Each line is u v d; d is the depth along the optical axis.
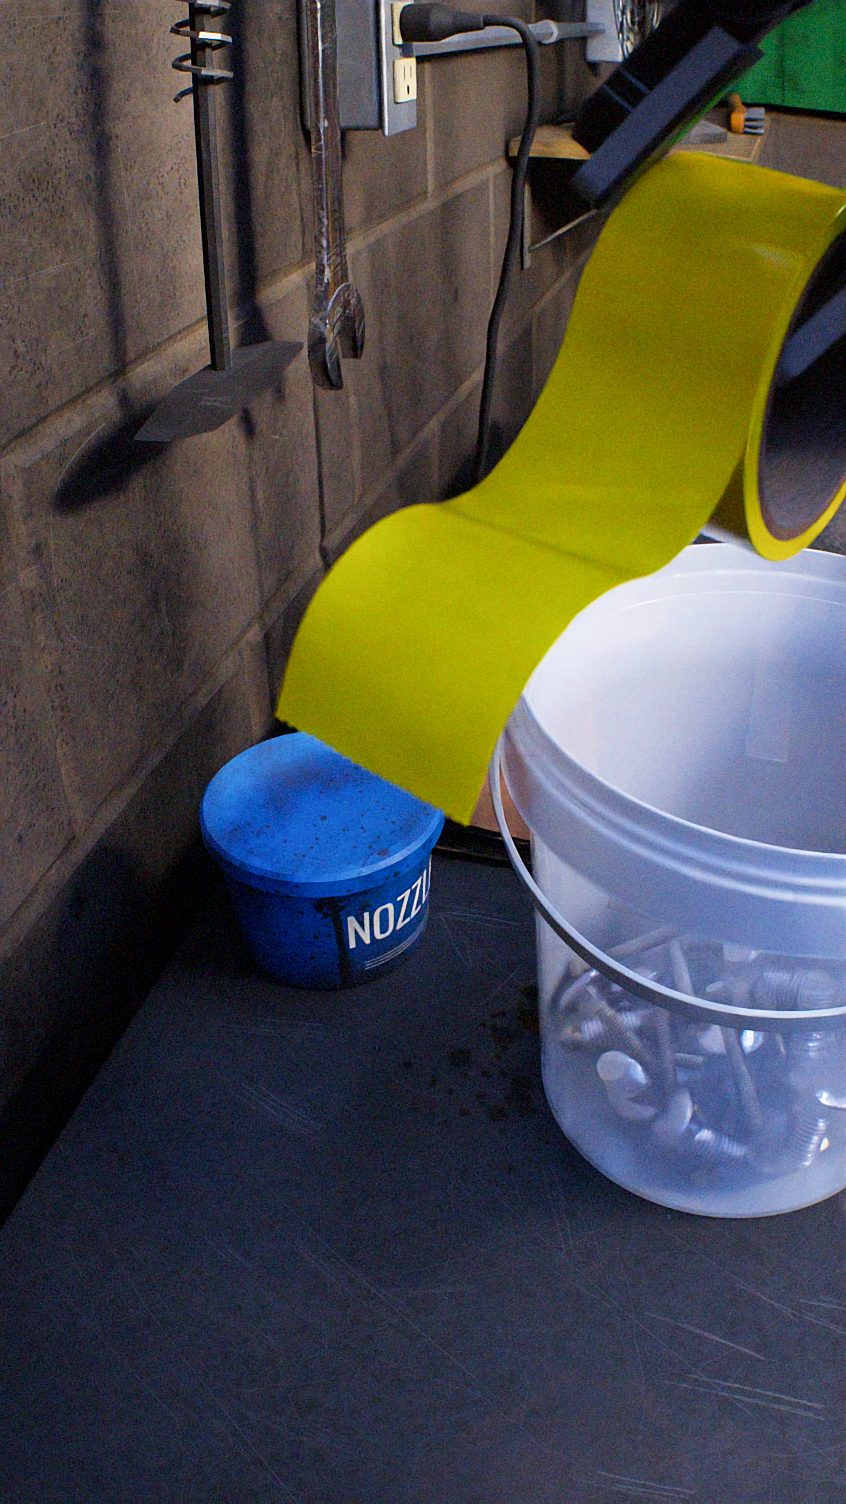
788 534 0.203
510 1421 0.365
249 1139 0.468
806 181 0.176
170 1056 0.504
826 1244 0.415
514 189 0.743
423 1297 0.407
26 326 0.476
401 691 0.157
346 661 0.162
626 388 0.180
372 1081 0.492
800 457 0.219
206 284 0.510
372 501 0.947
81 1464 0.347
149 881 0.680
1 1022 0.545
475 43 0.899
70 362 0.514
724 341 0.169
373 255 0.854
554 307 1.498
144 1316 0.399
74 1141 0.465
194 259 0.602
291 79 0.663
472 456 1.217
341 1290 0.410
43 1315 0.397
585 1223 0.431
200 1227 0.433
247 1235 0.430
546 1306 0.402
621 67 0.163
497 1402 0.371
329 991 0.534
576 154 1.136
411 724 0.157
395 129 0.687
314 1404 0.371
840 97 1.704
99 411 0.548
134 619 0.617
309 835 0.509
